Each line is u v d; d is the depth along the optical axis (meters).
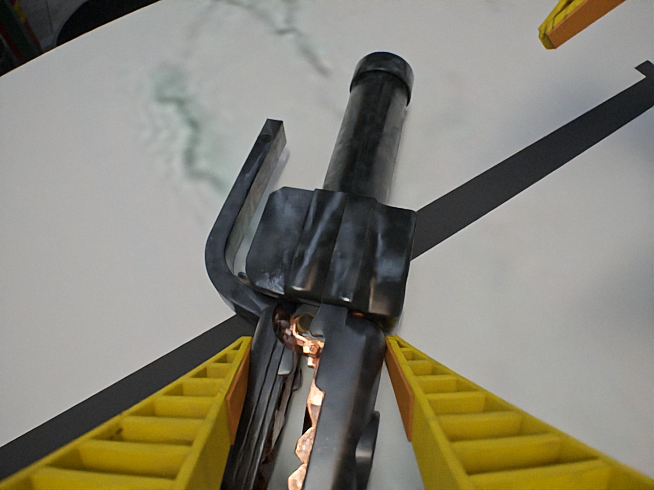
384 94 0.212
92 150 0.252
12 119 0.275
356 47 0.289
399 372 0.130
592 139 0.238
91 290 0.203
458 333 0.184
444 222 0.213
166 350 0.186
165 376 0.180
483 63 0.276
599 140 0.238
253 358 0.146
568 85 0.263
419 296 0.194
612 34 0.294
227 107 0.263
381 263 0.163
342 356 0.144
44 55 0.314
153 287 0.202
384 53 0.226
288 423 0.169
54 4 2.029
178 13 0.327
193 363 0.182
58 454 0.081
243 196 0.192
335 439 0.131
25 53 1.410
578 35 0.292
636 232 0.205
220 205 0.225
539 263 0.199
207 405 0.109
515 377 0.173
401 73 0.222
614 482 0.075
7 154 0.257
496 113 0.251
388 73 0.220
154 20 0.324
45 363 0.184
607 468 0.076
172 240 0.215
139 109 0.268
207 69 0.285
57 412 0.172
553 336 0.181
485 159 0.233
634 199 0.216
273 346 0.148
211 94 0.271
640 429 0.158
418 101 0.258
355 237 0.165
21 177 0.245
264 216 0.174
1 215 0.230
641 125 0.244
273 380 0.143
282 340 0.159
